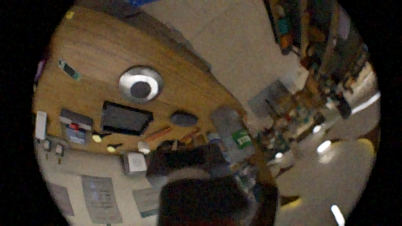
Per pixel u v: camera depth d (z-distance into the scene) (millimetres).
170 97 262
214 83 282
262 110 3606
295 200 1358
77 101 120
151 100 231
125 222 201
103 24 63
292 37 910
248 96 2335
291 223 799
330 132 3081
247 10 723
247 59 1384
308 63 1042
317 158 2420
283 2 464
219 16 753
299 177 2371
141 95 202
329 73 619
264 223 676
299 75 2492
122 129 255
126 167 359
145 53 146
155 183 129
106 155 344
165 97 254
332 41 292
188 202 74
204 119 431
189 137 500
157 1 452
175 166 140
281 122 3048
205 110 378
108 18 61
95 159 283
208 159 153
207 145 186
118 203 248
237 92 2029
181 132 449
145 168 409
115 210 210
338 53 342
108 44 95
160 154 166
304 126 7148
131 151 411
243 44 1138
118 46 109
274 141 8690
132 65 151
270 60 1544
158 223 58
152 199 387
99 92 149
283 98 2160
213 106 377
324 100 2926
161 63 177
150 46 140
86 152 256
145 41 129
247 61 1419
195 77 241
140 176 429
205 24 800
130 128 271
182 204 72
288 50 1373
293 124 7621
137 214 275
